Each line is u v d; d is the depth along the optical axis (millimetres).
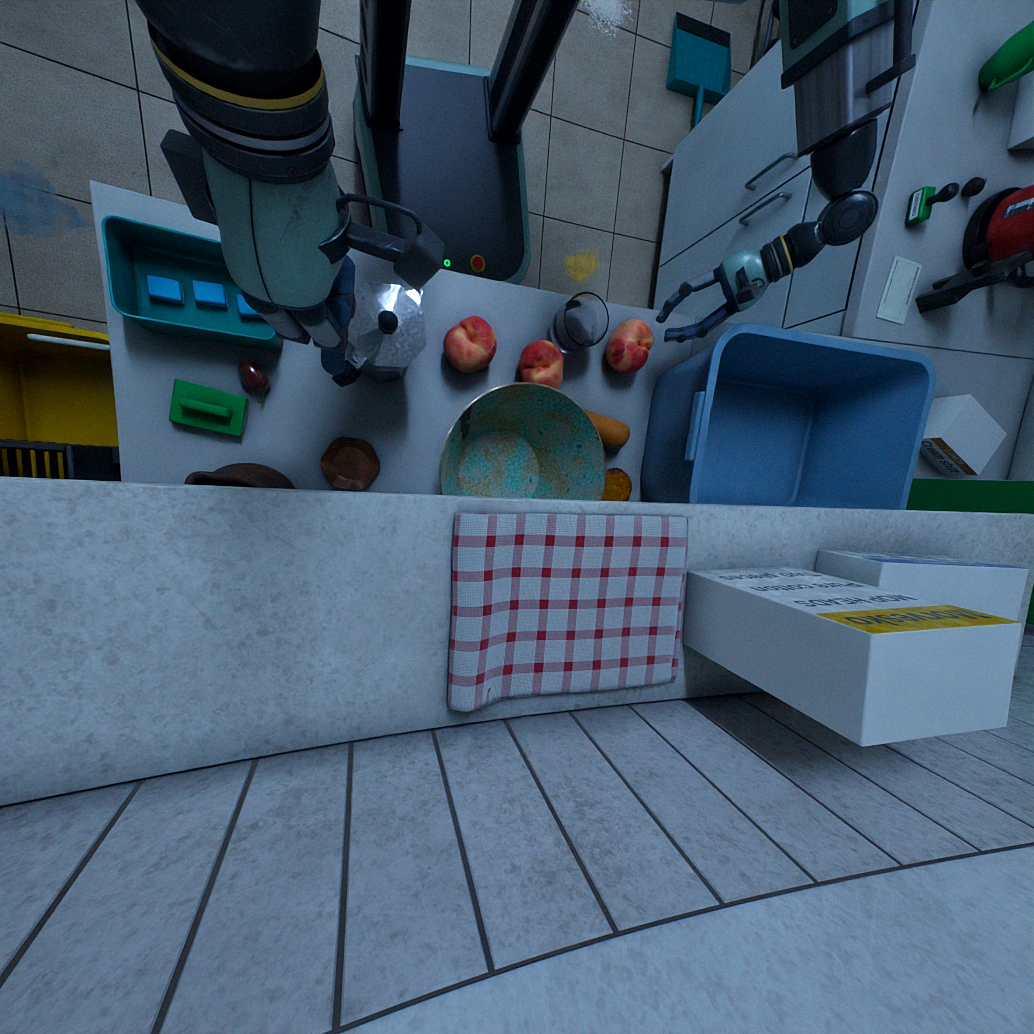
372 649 429
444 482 724
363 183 1450
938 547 649
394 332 623
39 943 275
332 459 791
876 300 1116
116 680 372
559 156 1733
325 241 239
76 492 348
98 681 369
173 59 188
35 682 358
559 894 303
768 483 1098
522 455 899
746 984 269
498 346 856
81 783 376
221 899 294
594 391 931
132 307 670
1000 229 1117
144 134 1379
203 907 291
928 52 1051
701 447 791
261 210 216
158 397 710
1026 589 712
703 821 373
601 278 1848
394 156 1333
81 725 370
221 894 297
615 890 309
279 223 221
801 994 268
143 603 369
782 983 272
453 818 357
